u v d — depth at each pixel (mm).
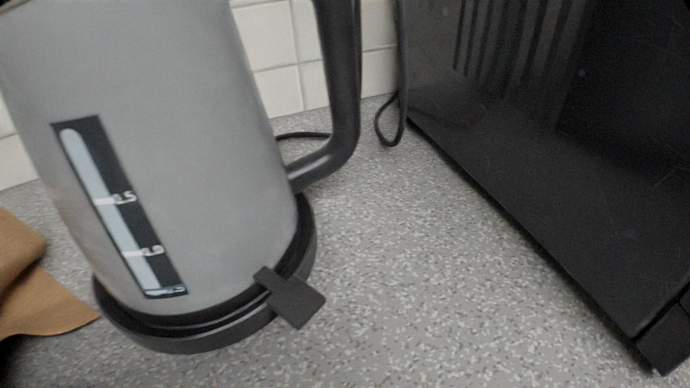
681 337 153
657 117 146
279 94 430
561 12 180
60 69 114
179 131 148
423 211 305
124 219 156
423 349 213
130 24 118
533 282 244
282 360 212
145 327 213
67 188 146
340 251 275
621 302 191
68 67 115
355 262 266
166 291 187
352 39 202
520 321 222
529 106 226
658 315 171
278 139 402
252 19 364
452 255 267
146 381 203
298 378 203
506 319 224
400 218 300
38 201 346
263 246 212
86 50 114
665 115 142
